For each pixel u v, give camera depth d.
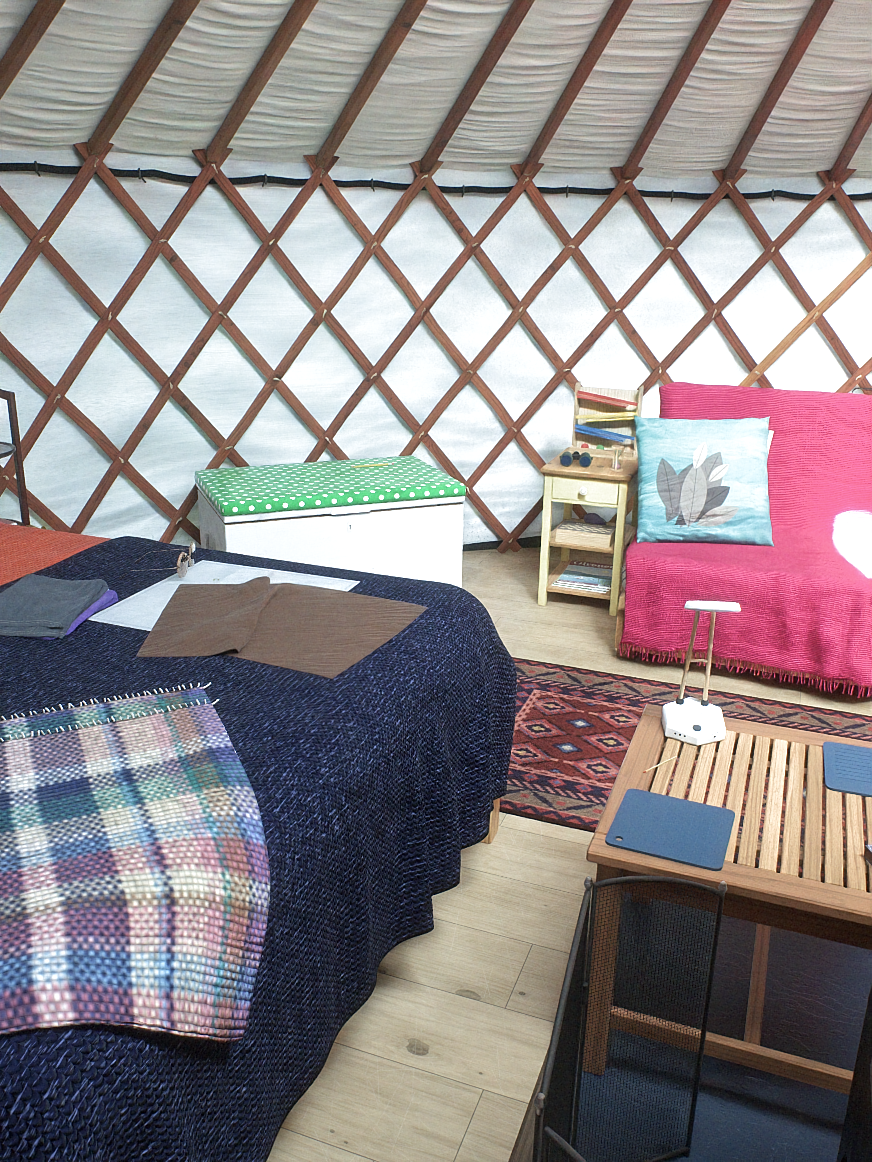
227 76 3.057
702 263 4.176
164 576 2.158
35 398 3.369
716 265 4.179
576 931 1.175
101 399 3.522
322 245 3.822
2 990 0.974
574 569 3.966
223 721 1.525
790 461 3.507
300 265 3.807
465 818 2.022
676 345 4.240
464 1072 1.689
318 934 1.416
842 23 3.122
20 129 3.034
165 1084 1.073
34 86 2.846
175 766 1.373
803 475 3.494
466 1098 1.638
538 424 4.339
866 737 2.843
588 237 4.110
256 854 1.261
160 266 3.536
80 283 3.338
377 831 1.592
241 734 1.486
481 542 4.481
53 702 1.577
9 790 1.310
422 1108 1.618
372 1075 1.679
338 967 1.518
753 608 3.073
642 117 3.658
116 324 3.453
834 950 1.979
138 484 3.661
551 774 2.619
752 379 4.271
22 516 3.157
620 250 4.143
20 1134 0.927
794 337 4.199
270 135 3.473
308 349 3.923
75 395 3.460
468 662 1.978
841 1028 1.783
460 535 3.579
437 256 4.003
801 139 3.770
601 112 3.608
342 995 1.544
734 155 3.871
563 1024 1.102
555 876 2.210
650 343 4.281
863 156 3.868
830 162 3.932
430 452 4.250
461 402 4.232
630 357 4.296
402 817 1.694
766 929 1.842
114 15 2.645
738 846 1.574
